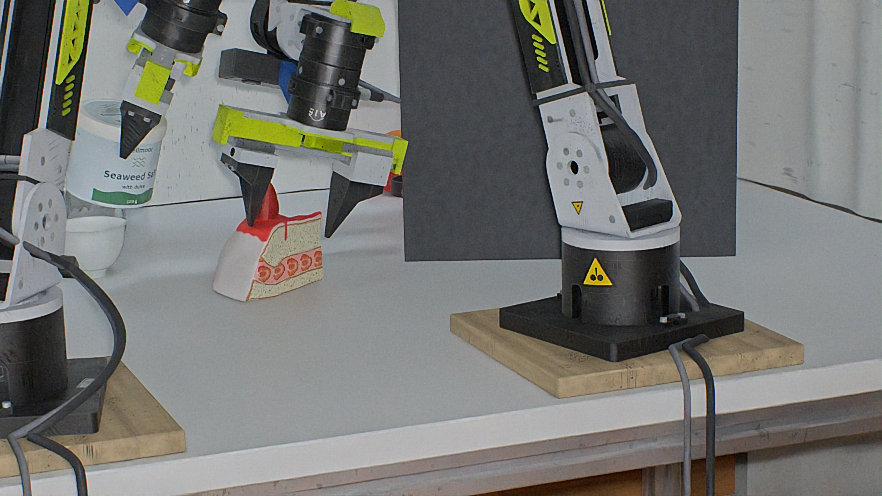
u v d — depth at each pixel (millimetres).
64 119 1396
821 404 1530
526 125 1863
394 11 2264
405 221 1887
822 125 2114
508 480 1440
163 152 2193
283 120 1744
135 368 1553
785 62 2181
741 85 2259
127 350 1606
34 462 1305
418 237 1890
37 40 1430
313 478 1381
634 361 1480
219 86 2206
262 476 1355
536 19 1538
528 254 1891
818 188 2133
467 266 1871
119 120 1698
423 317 1688
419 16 1843
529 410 1424
